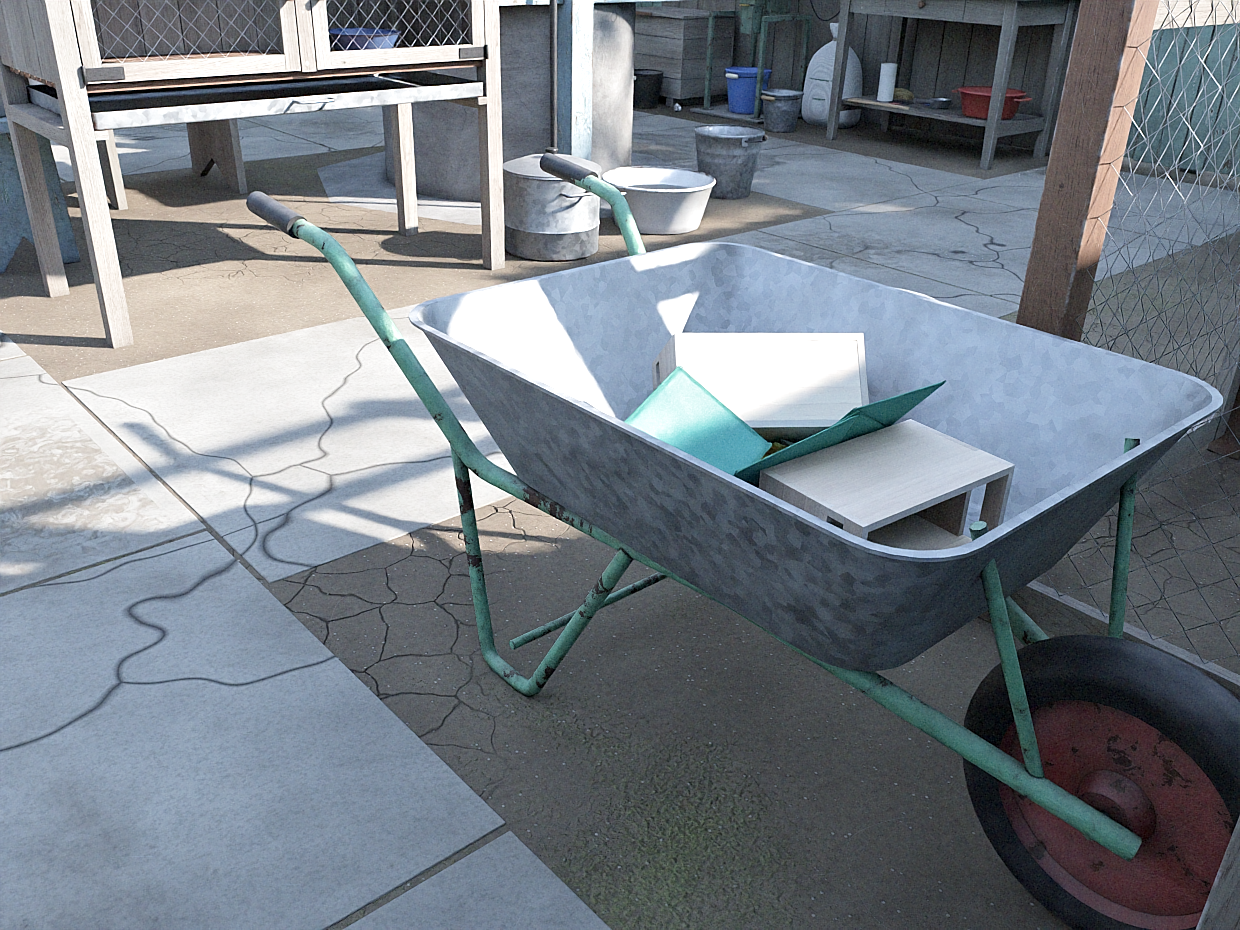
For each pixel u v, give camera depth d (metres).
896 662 1.067
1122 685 1.034
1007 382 1.379
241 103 2.680
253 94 3.044
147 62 2.501
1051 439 1.335
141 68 2.497
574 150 4.049
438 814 1.309
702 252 1.697
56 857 1.234
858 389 1.403
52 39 2.358
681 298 1.674
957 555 0.866
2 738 1.409
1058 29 5.050
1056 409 1.333
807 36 6.109
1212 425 2.199
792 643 1.109
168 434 2.243
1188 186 4.792
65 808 1.302
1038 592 1.650
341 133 5.425
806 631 1.066
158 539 1.867
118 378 2.505
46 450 2.163
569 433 1.196
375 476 2.098
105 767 1.366
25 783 1.338
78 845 1.251
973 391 1.410
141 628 1.633
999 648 1.023
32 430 2.244
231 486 2.046
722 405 1.357
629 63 4.280
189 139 4.437
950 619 1.068
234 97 2.985
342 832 1.279
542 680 1.476
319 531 1.905
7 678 1.519
